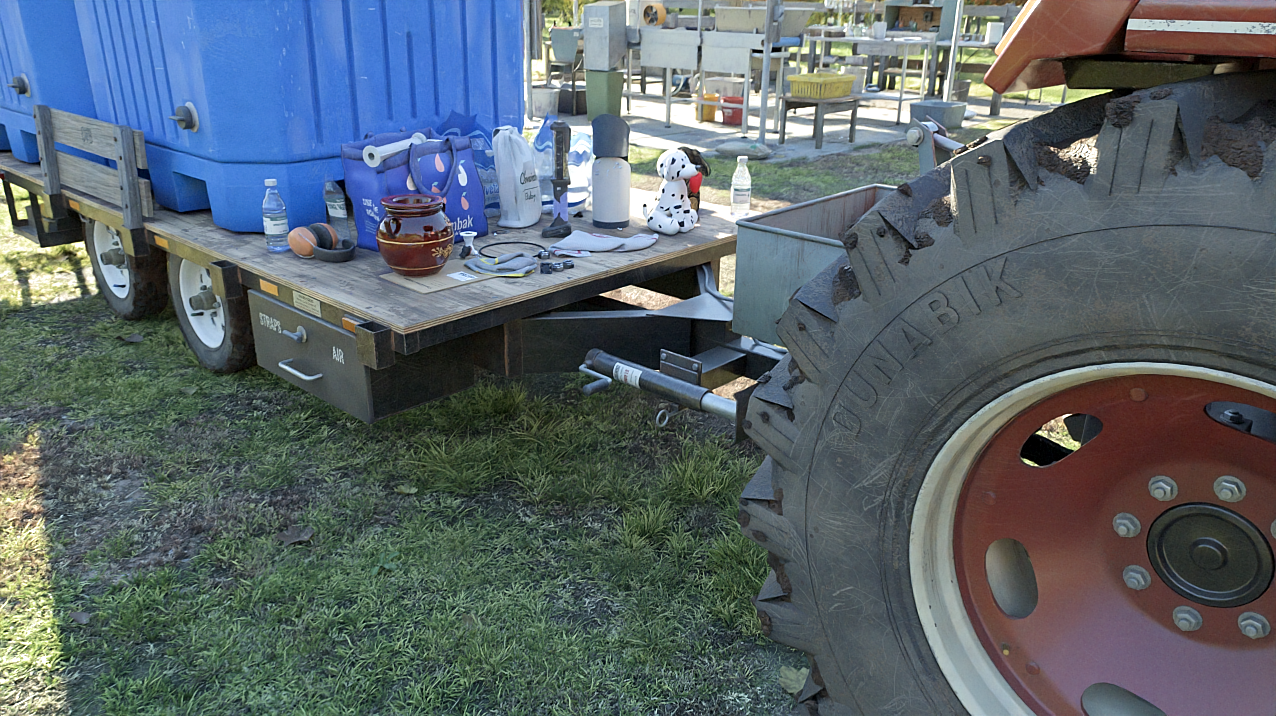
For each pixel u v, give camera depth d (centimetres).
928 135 194.6
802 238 190.2
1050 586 134.3
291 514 243.9
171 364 338.0
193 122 275.9
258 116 269.6
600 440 286.7
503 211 297.1
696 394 216.3
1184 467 123.5
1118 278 101.2
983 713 130.7
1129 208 98.9
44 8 338.5
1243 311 94.3
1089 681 131.3
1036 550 133.9
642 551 229.8
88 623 200.8
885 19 1332.7
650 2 1211.0
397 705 178.8
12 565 219.1
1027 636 134.2
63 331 368.2
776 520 143.9
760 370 240.0
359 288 235.4
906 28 1329.9
